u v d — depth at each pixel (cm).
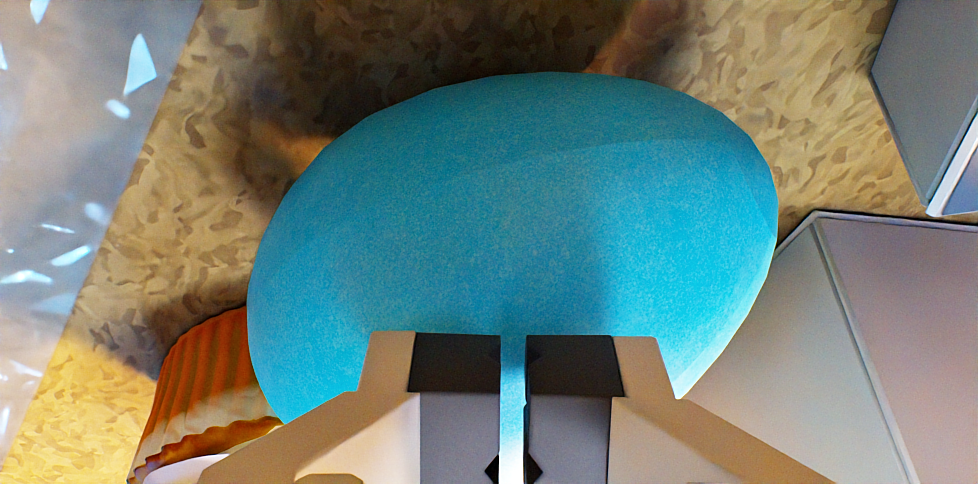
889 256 21.6
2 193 18.2
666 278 14.0
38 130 17.1
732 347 23.8
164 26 15.7
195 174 18.4
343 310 14.2
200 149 17.9
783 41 17.6
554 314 13.7
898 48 17.3
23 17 15.3
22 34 15.5
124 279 20.7
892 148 20.4
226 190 18.9
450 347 12.3
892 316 20.7
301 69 16.7
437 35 16.5
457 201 14.0
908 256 21.8
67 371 23.2
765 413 22.6
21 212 18.7
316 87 17.1
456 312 13.7
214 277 21.0
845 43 17.9
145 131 17.4
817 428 21.1
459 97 15.2
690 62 17.7
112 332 22.2
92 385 23.8
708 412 11.0
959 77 15.6
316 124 17.8
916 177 17.4
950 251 22.2
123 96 16.7
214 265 20.7
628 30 16.9
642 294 13.9
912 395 19.8
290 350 14.9
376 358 12.0
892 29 17.4
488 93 15.1
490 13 16.2
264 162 18.4
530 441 11.5
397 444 11.1
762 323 22.9
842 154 20.4
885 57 17.8
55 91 16.5
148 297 21.3
